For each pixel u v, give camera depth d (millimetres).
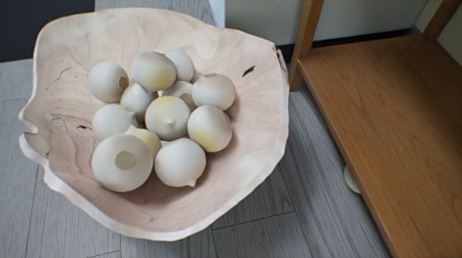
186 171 442
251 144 504
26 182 657
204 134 475
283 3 701
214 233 607
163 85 536
